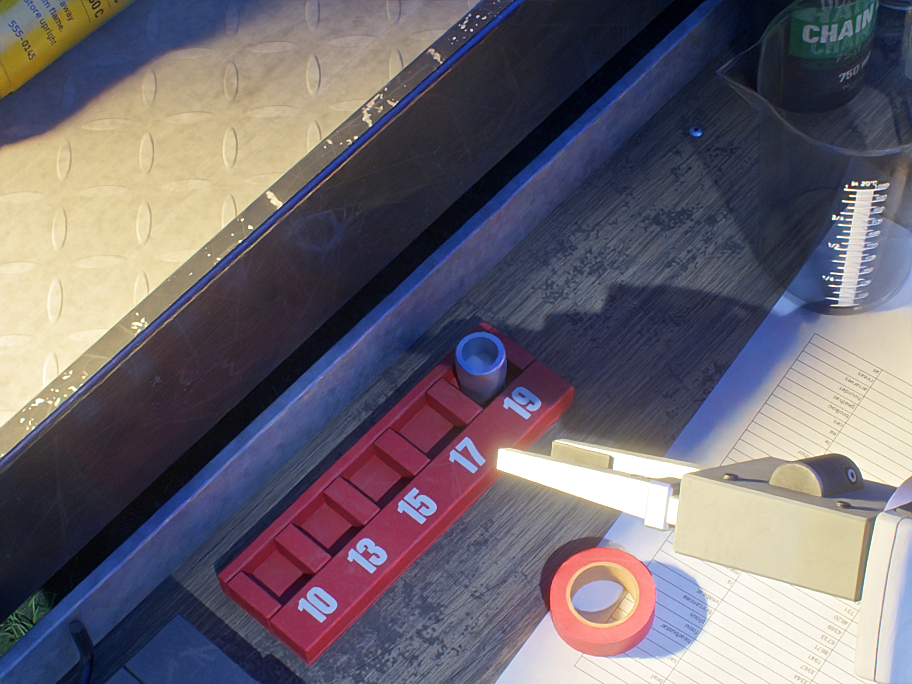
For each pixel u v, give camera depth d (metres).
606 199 1.409
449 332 1.364
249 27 1.264
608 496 0.973
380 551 1.265
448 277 1.345
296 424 1.302
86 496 1.189
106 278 1.180
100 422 1.157
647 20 1.382
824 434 1.311
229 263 1.168
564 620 1.237
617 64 2.488
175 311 1.154
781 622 1.250
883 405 1.319
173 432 1.222
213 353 1.207
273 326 1.241
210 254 1.169
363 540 1.270
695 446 1.312
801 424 1.316
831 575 0.898
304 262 1.227
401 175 1.255
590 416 1.327
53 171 1.219
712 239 1.388
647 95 1.415
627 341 1.353
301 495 1.288
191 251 1.185
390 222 1.276
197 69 1.251
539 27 1.280
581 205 1.408
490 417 1.308
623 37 1.370
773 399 1.326
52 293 1.177
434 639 1.257
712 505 0.931
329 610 1.248
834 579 0.898
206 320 1.181
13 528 1.150
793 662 1.236
